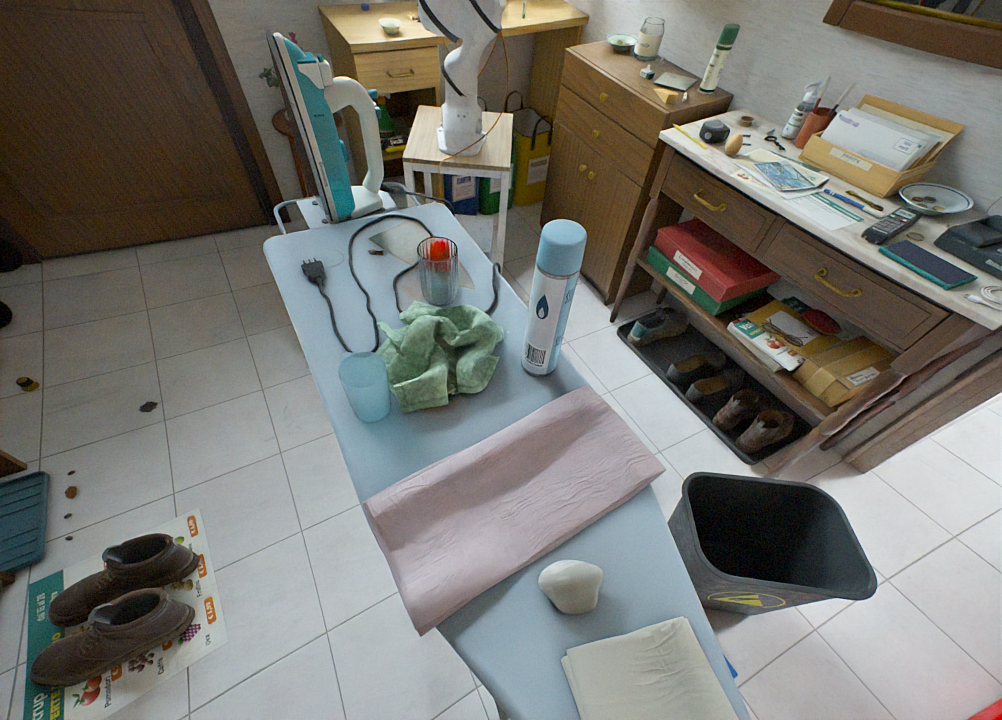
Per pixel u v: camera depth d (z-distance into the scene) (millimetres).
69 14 1684
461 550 527
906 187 1257
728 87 1643
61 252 2113
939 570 1492
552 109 2443
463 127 1615
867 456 1639
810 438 1422
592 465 612
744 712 468
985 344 1307
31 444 1588
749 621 1356
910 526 1571
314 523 1453
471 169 1628
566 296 588
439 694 1204
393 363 669
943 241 1121
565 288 576
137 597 1178
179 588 1333
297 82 784
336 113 2067
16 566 1342
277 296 2083
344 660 1240
